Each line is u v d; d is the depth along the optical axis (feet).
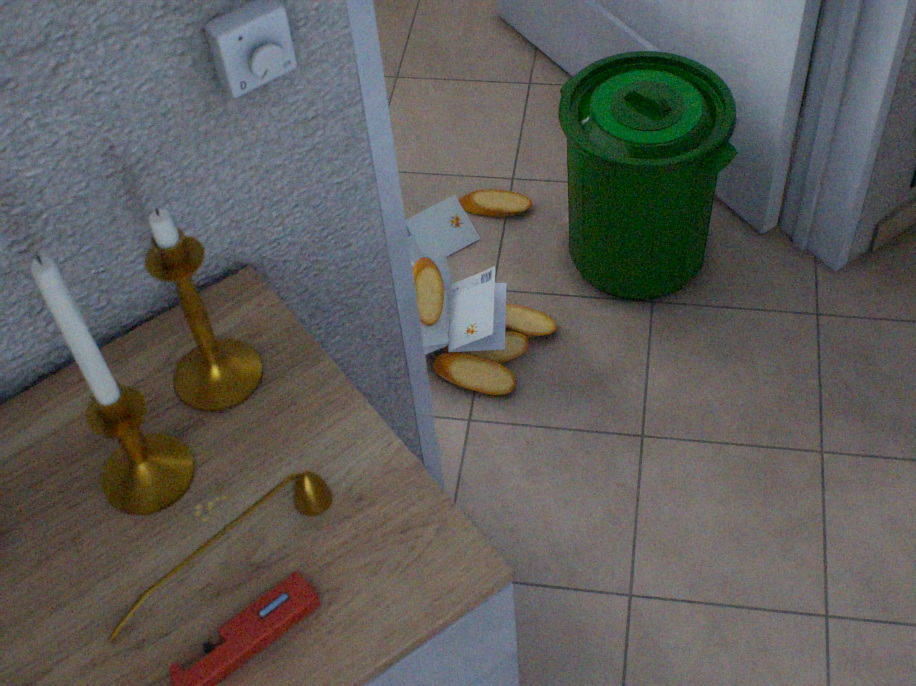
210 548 3.496
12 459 3.744
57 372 4.010
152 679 3.254
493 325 7.189
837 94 6.627
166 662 3.282
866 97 6.505
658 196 6.703
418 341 5.195
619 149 6.608
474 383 7.106
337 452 3.672
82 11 3.218
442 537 3.463
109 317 3.997
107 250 3.807
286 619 3.270
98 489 3.651
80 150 3.501
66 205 3.597
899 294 7.376
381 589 3.374
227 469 3.663
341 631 3.303
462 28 9.327
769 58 6.795
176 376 3.882
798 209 7.520
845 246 7.359
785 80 6.769
